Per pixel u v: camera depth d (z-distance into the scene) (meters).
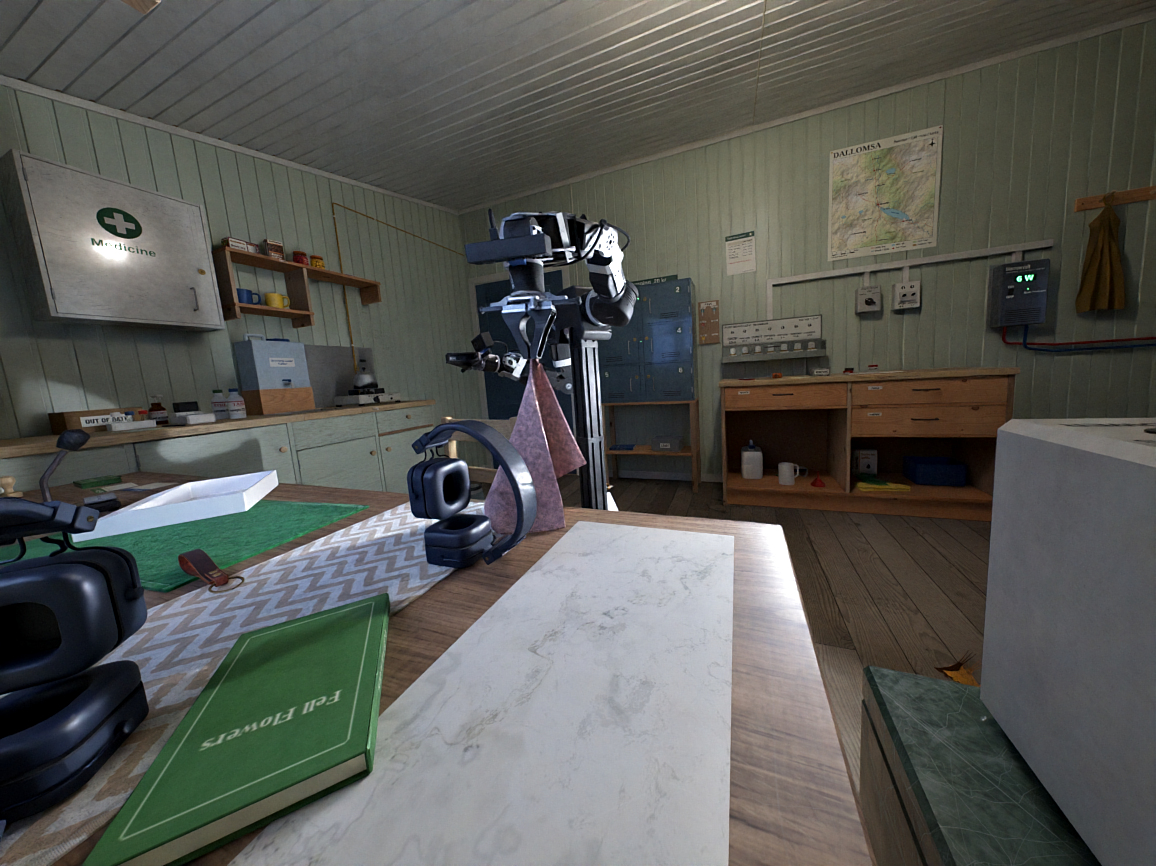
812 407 2.253
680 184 2.854
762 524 0.541
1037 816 0.184
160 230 1.623
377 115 1.922
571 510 0.646
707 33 1.643
